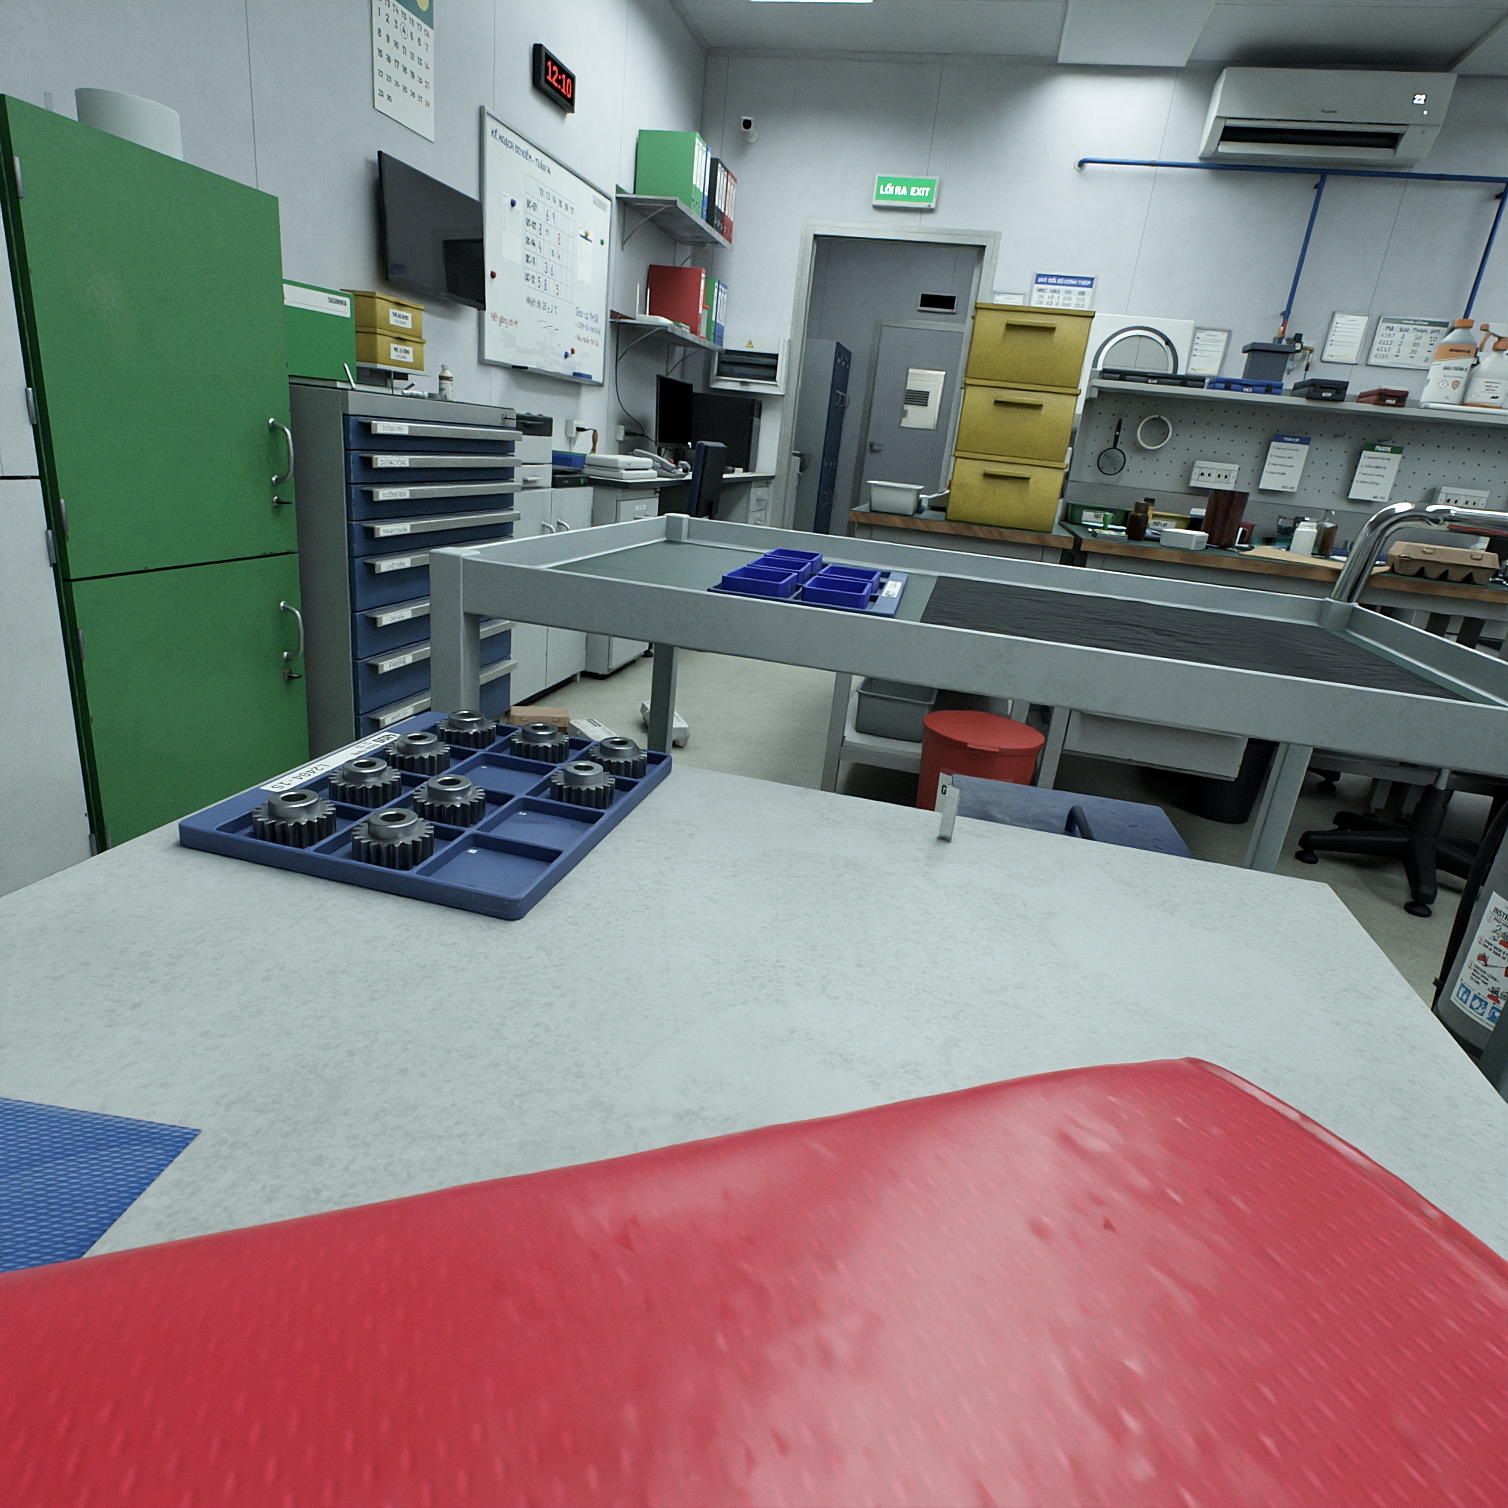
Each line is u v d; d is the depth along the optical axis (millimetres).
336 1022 291
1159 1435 159
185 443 1629
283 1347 157
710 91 4996
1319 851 2606
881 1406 159
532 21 3280
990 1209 207
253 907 350
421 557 2144
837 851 455
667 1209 198
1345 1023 353
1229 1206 214
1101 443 2753
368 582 2023
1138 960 383
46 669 1451
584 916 369
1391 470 2574
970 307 5110
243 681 1862
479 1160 244
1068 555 2820
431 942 340
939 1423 157
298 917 347
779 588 689
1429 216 4428
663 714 1117
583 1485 141
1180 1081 265
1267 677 507
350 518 1940
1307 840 2498
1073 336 2068
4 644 1380
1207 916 429
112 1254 177
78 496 1453
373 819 386
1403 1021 359
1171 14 3966
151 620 1624
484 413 2364
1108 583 973
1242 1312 185
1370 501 2634
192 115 2040
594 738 2654
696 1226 193
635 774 508
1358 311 4604
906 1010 331
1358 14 3866
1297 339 4636
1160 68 4503
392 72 2626
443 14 2804
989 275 4937
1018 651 535
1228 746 2237
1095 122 4631
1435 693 638
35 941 315
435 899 365
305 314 2173
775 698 3548
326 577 1993
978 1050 312
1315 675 656
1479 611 2028
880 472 8797
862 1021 321
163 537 1619
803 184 5022
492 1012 304
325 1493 136
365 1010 298
